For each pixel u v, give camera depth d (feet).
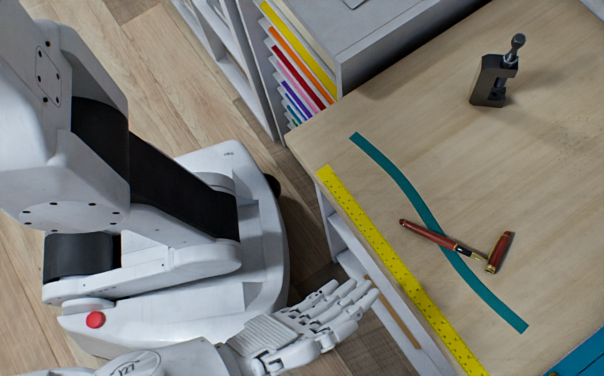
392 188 2.383
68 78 2.129
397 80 2.569
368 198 2.377
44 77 1.890
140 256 4.157
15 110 1.782
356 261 4.951
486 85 2.311
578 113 2.427
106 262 4.097
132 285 3.830
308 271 5.286
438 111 2.493
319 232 5.413
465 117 2.470
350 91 2.721
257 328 1.769
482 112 2.471
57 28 2.074
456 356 2.118
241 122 5.925
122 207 2.405
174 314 4.002
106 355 4.625
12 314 5.403
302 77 3.639
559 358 2.083
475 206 2.321
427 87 2.541
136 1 6.641
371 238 2.313
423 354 4.620
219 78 6.147
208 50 6.155
